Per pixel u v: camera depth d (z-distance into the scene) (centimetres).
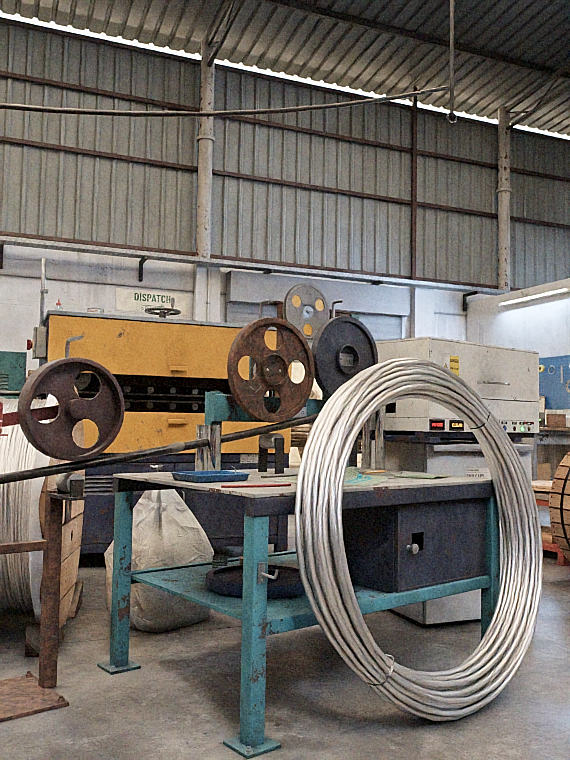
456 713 203.5
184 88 901.2
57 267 806.0
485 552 256.8
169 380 469.1
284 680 237.0
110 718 204.3
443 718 203.4
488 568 255.5
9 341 782.8
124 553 246.9
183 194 893.8
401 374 220.7
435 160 1040.7
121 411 228.5
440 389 231.2
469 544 250.6
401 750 187.4
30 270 794.8
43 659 223.7
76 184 843.0
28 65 828.0
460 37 912.0
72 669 243.9
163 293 850.2
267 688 229.6
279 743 187.9
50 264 803.2
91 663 250.3
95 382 451.0
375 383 212.4
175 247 884.9
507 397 327.7
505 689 232.5
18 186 819.9
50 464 254.7
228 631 291.7
